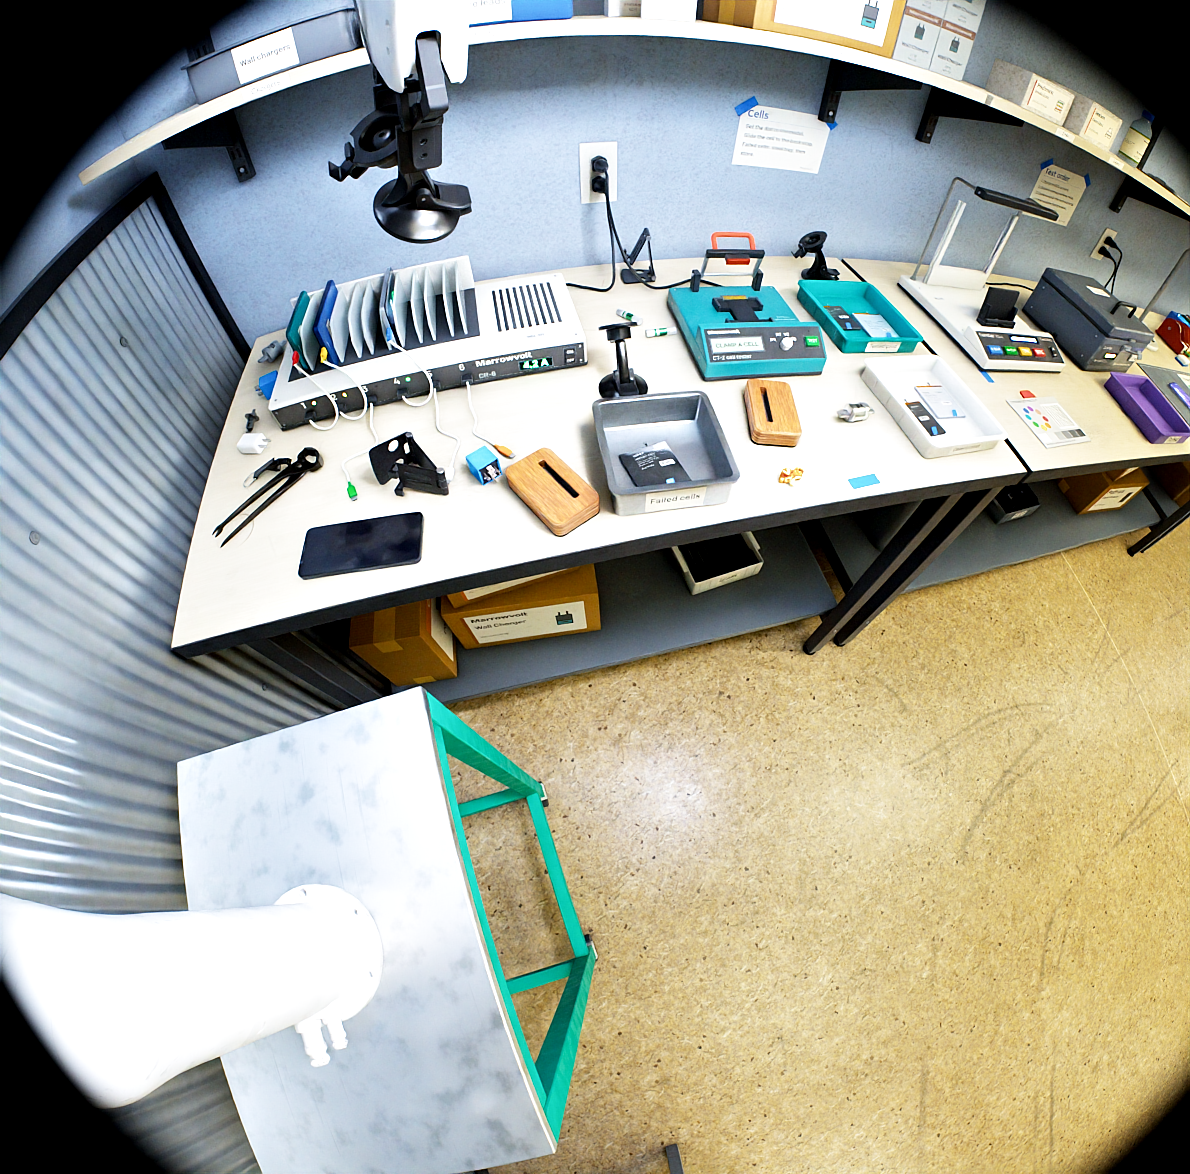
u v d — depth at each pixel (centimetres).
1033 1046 95.9
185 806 39.2
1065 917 113.1
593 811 127.4
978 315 83.1
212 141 40.9
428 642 100.1
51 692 32.9
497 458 59.2
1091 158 71.6
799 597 132.8
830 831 126.6
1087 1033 95.1
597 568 134.3
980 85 59.8
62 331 34.1
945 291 88.9
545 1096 34.1
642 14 39.0
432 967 35.4
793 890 119.5
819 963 111.0
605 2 40.7
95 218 35.7
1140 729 140.7
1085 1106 83.0
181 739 52.6
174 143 32.9
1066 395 80.3
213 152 47.0
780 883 120.3
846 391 73.0
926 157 76.6
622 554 60.1
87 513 41.2
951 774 134.0
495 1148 28.6
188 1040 15.0
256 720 70.6
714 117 67.2
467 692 117.2
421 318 68.1
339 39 30.6
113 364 44.7
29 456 31.6
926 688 146.3
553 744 135.0
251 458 62.9
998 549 144.5
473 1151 28.3
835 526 144.6
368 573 54.7
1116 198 80.9
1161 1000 95.3
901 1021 103.1
